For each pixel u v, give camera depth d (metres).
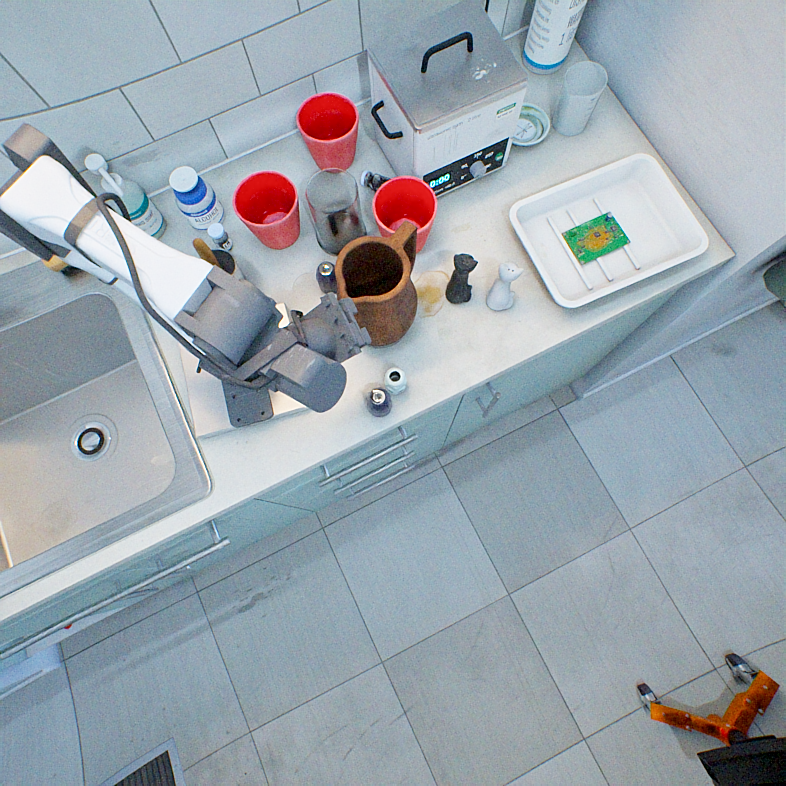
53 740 1.554
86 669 1.592
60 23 0.687
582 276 0.869
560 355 1.083
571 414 1.732
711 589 1.580
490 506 1.667
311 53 0.846
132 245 0.468
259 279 0.900
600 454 1.695
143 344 0.875
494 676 1.543
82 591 0.976
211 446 0.829
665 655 1.539
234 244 0.919
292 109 0.927
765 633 1.548
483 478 1.690
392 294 0.690
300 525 1.675
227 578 1.643
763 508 1.634
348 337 0.599
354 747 1.511
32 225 0.468
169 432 0.835
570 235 0.886
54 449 1.097
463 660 1.558
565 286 0.871
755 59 0.750
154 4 0.701
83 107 0.766
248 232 0.924
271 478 0.812
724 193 0.849
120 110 0.789
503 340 0.855
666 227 0.889
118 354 1.098
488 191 0.926
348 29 0.840
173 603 1.631
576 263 0.875
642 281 0.872
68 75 0.729
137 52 0.734
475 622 1.583
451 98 0.740
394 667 1.561
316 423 0.832
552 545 1.630
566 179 0.927
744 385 1.734
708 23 0.786
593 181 0.884
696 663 1.532
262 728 1.532
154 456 1.085
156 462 1.081
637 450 1.694
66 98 0.749
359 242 0.715
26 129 0.462
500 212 0.915
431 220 0.808
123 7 0.693
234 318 0.477
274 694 1.554
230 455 0.824
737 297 1.266
